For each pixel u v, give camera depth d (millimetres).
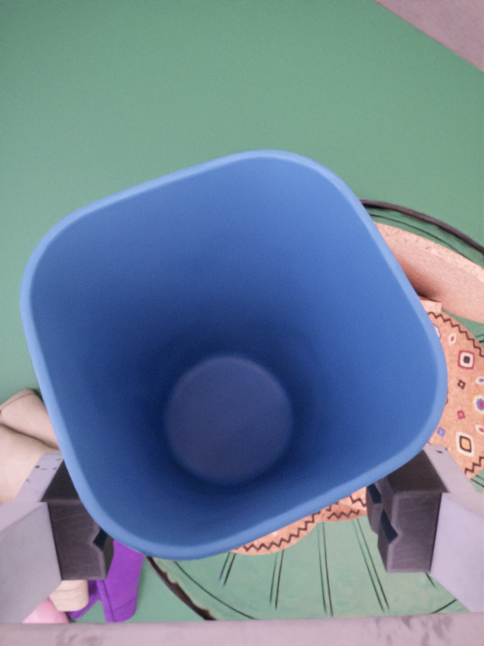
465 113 444
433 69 446
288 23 456
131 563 429
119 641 51
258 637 52
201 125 459
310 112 453
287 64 455
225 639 51
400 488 87
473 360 290
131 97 464
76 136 466
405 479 90
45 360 82
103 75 466
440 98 445
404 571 92
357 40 452
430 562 91
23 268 466
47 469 94
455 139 444
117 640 51
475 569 82
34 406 434
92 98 466
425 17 528
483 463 270
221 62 459
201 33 461
